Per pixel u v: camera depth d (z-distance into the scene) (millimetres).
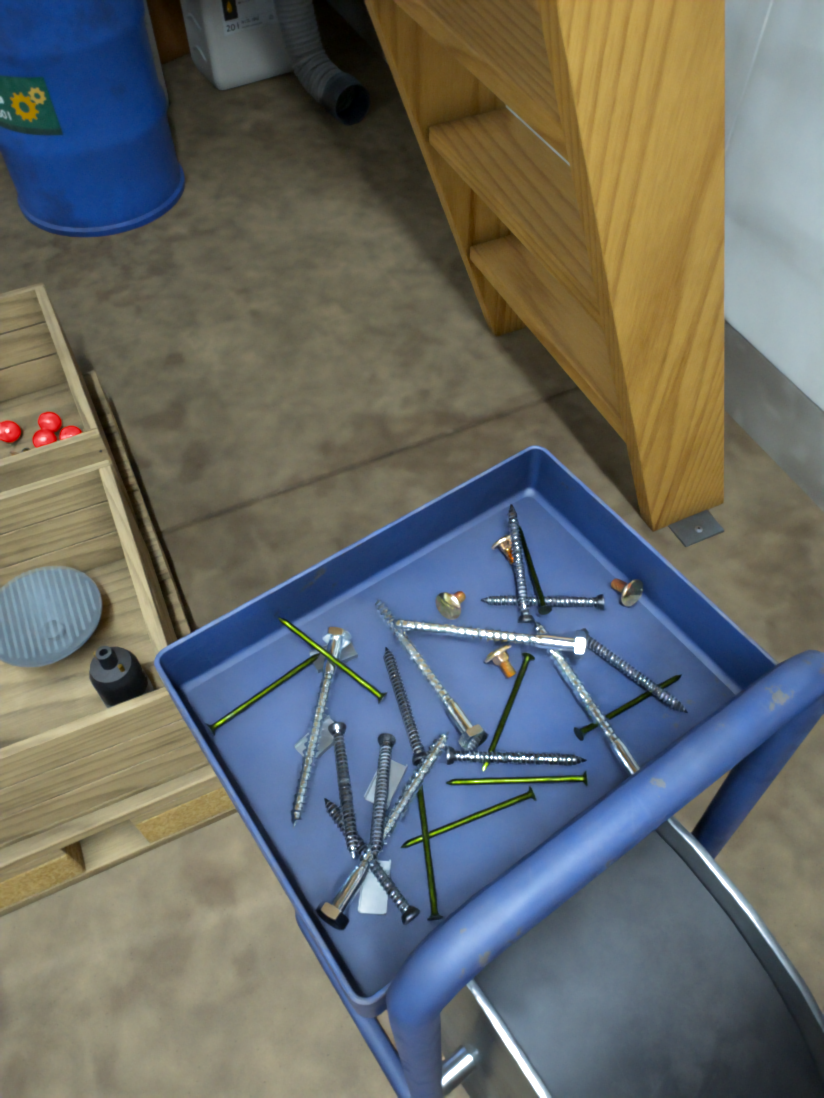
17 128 1763
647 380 1090
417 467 1526
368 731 515
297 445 1560
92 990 1027
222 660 540
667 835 564
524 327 1749
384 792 472
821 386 1361
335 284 1842
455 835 478
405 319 1771
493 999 513
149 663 1116
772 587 1369
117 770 959
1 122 1773
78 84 1699
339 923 428
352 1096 962
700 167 849
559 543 599
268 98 2332
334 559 538
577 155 791
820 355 1341
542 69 913
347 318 1774
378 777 481
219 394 1640
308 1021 1006
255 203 2029
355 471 1521
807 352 1363
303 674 538
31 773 887
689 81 764
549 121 856
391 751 507
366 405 1621
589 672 538
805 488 1482
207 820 1130
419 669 527
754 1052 524
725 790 551
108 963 1045
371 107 2300
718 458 1337
